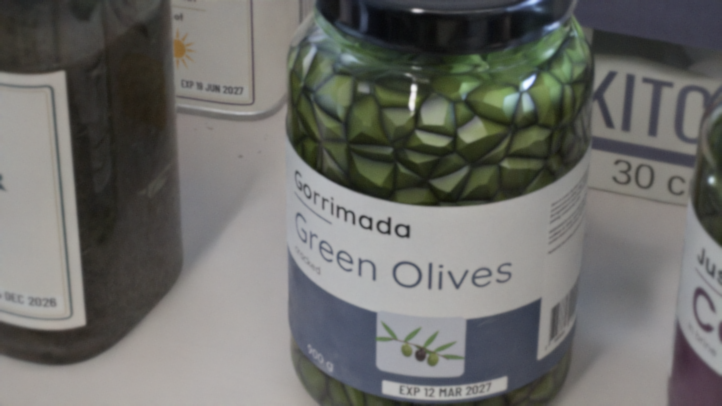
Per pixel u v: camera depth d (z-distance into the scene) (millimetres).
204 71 790
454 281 600
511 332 617
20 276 647
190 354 678
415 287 601
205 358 676
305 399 659
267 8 776
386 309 609
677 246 732
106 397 659
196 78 793
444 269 597
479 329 611
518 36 569
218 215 745
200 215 745
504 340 617
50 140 617
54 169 623
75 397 659
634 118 739
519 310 614
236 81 790
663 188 750
